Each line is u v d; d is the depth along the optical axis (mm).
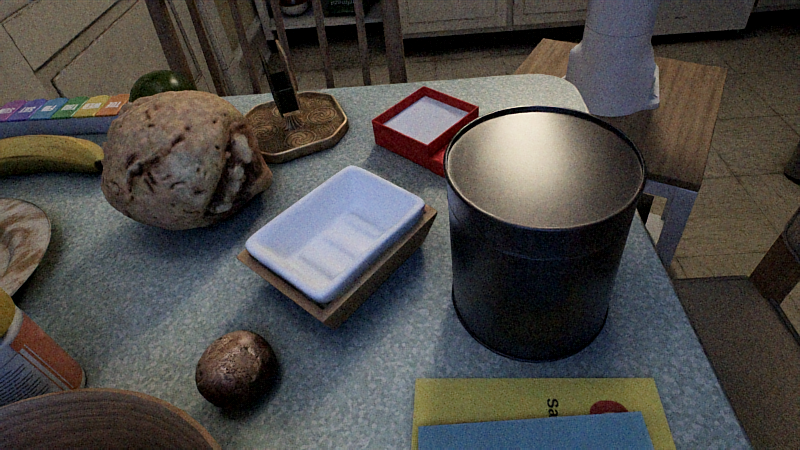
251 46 2169
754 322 632
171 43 805
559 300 284
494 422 294
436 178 475
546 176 277
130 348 356
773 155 1608
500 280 283
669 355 326
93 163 494
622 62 814
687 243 1357
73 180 510
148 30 1432
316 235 396
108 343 360
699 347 328
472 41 2305
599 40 808
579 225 244
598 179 272
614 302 359
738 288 677
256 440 302
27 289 404
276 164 508
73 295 396
